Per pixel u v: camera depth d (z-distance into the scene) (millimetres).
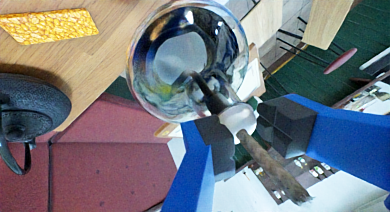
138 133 1290
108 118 975
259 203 3255
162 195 1269
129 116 1065
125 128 1144
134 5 340
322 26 983
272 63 2801
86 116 877
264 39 1245
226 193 2364
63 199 790
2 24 265
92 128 970
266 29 1161
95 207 868
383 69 2313
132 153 1276
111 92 1048
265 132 65
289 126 52
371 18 2379
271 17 1091
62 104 339
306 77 2525
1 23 264
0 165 713
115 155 1142
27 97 291
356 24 2434
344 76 2331
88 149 1019
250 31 1078
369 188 3685
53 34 299
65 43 330
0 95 273
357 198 3723
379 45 2266
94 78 414
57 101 329
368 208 3579
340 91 2307
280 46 2473
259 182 4527
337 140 50
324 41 1057
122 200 996
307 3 2012
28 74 341
